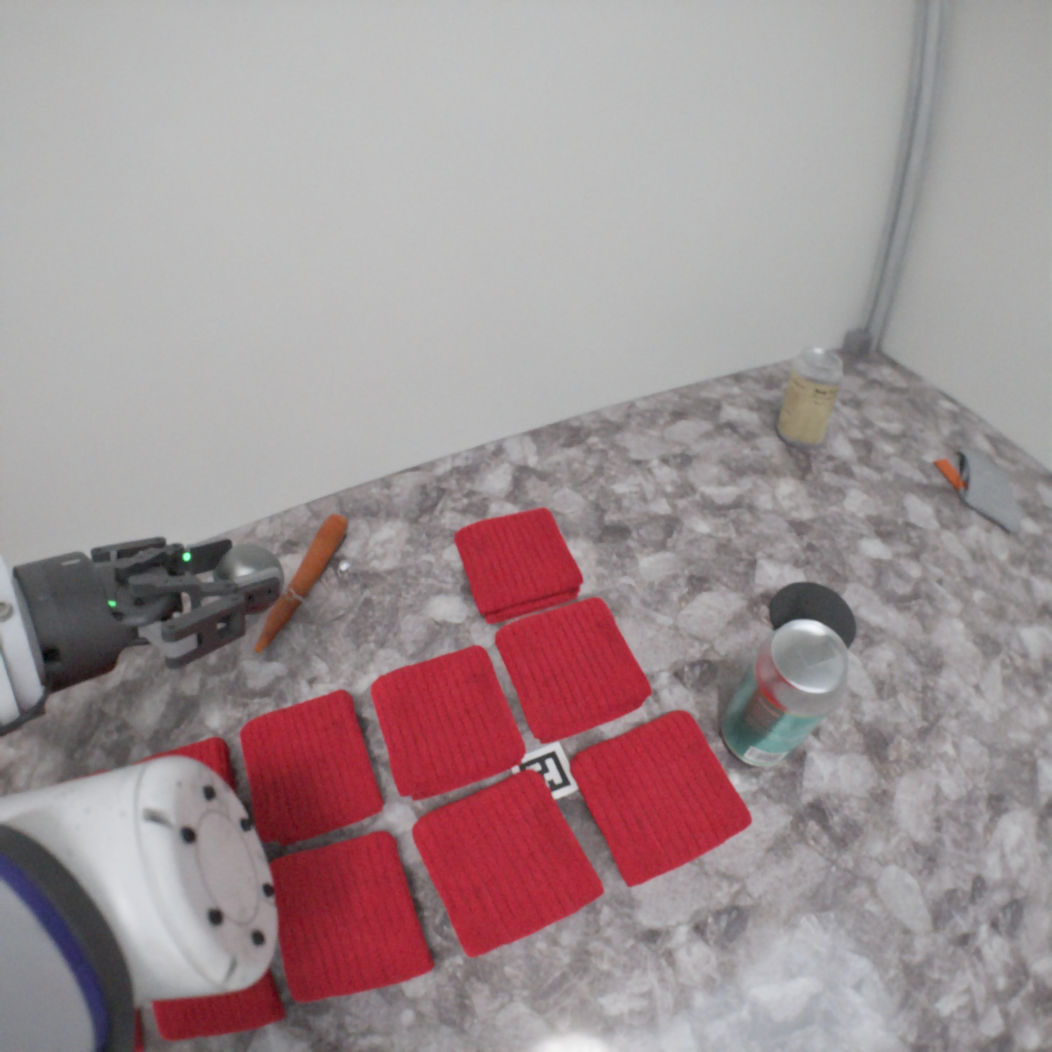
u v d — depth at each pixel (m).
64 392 0.385
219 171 0.343
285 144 0.354
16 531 0.431
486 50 0.363
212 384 0.463
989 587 0.464
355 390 0.542
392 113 0.375
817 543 0.525
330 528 0.533
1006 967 0.213
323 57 0.316
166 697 0.421
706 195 0.553
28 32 0.174
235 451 0.520
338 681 0.438
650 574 0.509
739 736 0.350
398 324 0.516
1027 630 0.419
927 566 0.492
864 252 0.718
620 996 0.260
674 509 0.570
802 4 0.402
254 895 0.174
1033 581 0.462
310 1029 0.239
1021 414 0.619
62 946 0.083
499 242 0.502
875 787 0.341
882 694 0.397
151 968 0.112
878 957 0.250
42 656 0.215
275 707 0.419
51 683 0.201
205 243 0.377
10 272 0.293
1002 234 0.535
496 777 0.377
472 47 0.357
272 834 0.314
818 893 0.293
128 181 0.308
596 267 0.566
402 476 0.629
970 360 0.678
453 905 0.284
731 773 0.367
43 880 0.094
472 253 0.499
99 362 0.389
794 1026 0.228
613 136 0.466
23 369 0.349
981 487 0.544
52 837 0.116
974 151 0.508
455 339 0.555
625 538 0.543
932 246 0.658
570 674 0.402
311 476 0.584
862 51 0.464
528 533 0.506
